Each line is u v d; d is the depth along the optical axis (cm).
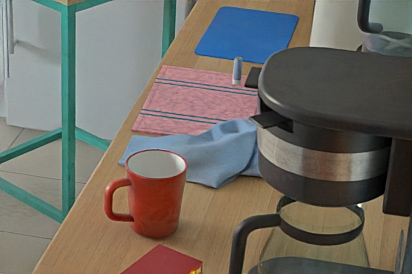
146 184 149.8
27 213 330.8
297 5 239.1
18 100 365.4
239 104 193.3
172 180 150.1
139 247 152.7
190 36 220.4
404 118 116.5
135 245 153.1
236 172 170.4
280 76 124.3
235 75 199.0
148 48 348.0
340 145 118.6
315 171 120.7
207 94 196.2
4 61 360.5
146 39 346.8
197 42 217.9
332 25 196.6
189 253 152.1
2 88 380.0
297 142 119.9
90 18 347.4
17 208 332.9
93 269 147.4
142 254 151.2
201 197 165.5
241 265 131.5
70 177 297.9
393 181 121.8
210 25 225.4
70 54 281.8
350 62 128.9
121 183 150.7
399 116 116.9
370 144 119.3
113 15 345.4
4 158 334.3
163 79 200.8
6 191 318.8
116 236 154.8
